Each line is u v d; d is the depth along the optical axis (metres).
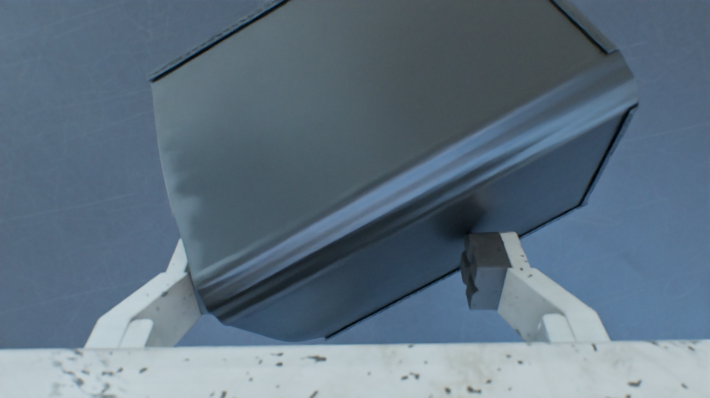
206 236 0.129
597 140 0.129
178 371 0.101
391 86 0.130
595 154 0.139
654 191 0.383
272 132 0.136
